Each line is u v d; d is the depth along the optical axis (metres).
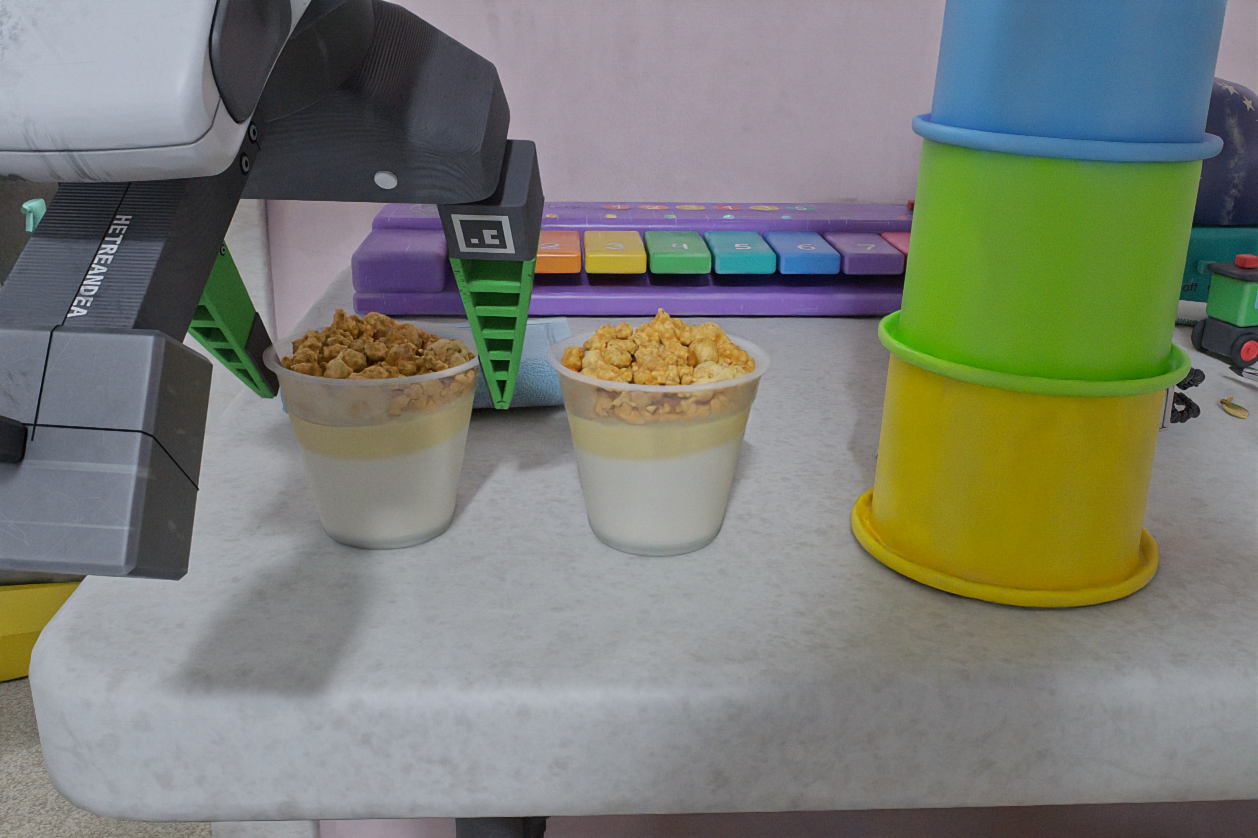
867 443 0.508
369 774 0.328
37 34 0.190
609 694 0.326
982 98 0.343
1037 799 0.342
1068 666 0.338
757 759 0.332
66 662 0.332
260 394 0.411
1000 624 0.360
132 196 0.227
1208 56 0.334
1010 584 0.372
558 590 0.377
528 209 0.314
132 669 0.329
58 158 0.194
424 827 1.057
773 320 0.705
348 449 0.383
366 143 0.283
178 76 0.188
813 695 0.328
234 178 0.251
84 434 0.201
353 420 0.379
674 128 0.868
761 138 0.874
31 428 0.202
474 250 0.325
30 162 0.196
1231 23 0.863
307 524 0.422
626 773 0.332
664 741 0.329
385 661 0.335
